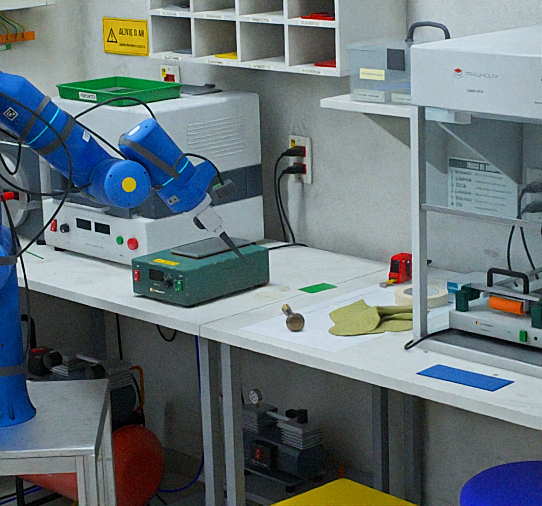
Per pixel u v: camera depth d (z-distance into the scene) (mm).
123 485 4195
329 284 3791
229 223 4094
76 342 4889
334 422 4278
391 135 3663
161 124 3885
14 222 4304
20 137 3373
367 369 3165
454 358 3214
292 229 4247
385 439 4049
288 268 3952
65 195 3396
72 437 3379
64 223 4138
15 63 4574
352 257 4037
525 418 2894
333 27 3667
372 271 3897
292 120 4166
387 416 4041
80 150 3386
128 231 3950
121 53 4604
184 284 3613
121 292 3787
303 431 4060
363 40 3721
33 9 4589
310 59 3844
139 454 4219
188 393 4699
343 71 3689
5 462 3321
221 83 4333
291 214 4238
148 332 4778
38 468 3327
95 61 4704
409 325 3432
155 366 4786
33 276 3960
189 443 4742
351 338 3366
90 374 4182
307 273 3899
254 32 3928
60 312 4827
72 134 3380
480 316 3248
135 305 3673
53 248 4238
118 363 4231
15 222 4302
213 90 4132
